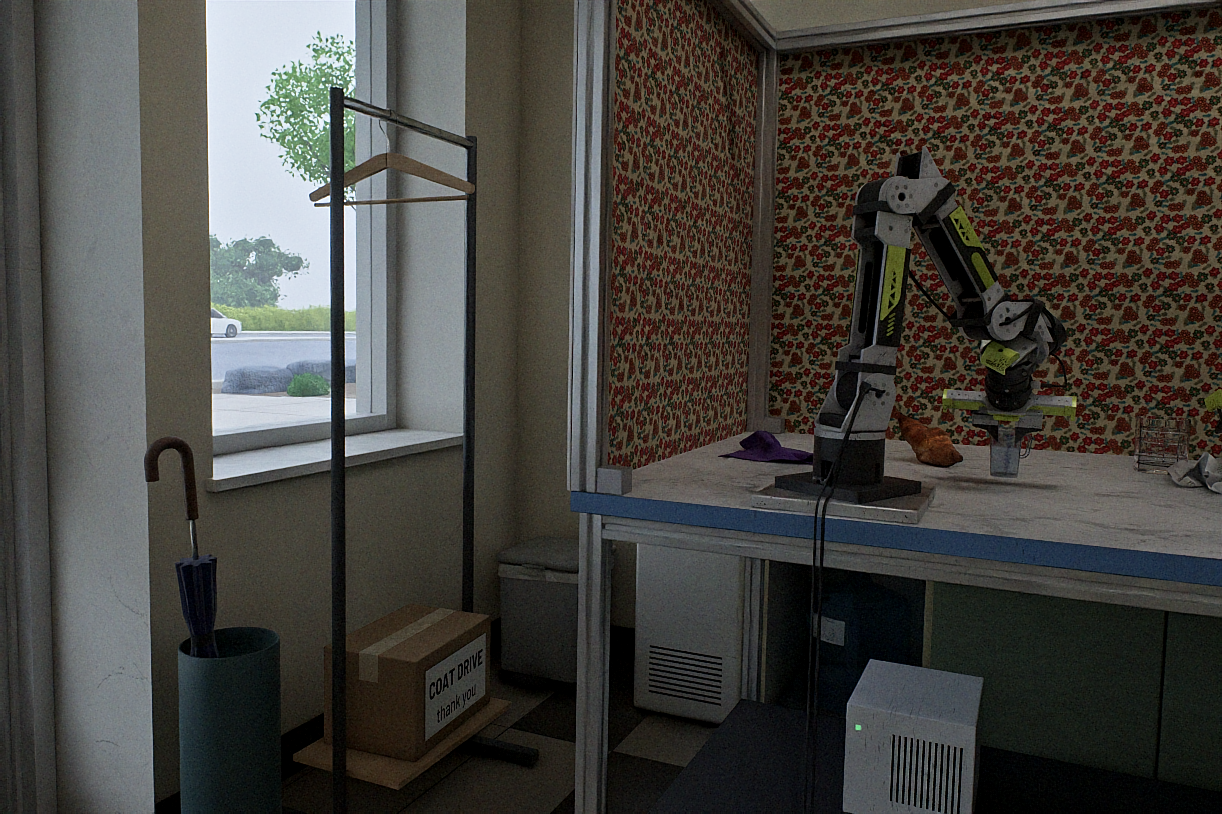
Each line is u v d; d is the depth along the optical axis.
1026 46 1.828
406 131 2.810
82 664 1.898
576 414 1.288
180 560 1.696
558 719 2.523
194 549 1.680
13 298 1.844
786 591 2.445
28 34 1.822
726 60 1.825
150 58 1.744
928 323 1.940
